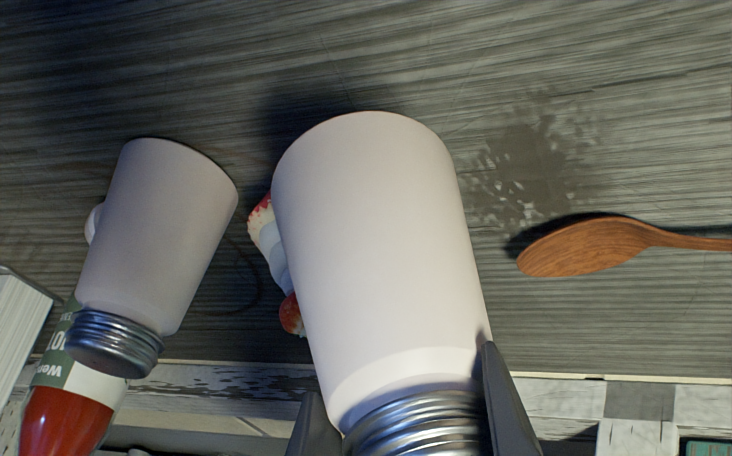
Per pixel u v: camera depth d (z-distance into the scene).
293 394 0.579
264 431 0.801
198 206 0.333
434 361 0.163
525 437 0.144
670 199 0.307
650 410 0.466
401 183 0.185
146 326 0.318
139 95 0.317
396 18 0.251
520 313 0.425
